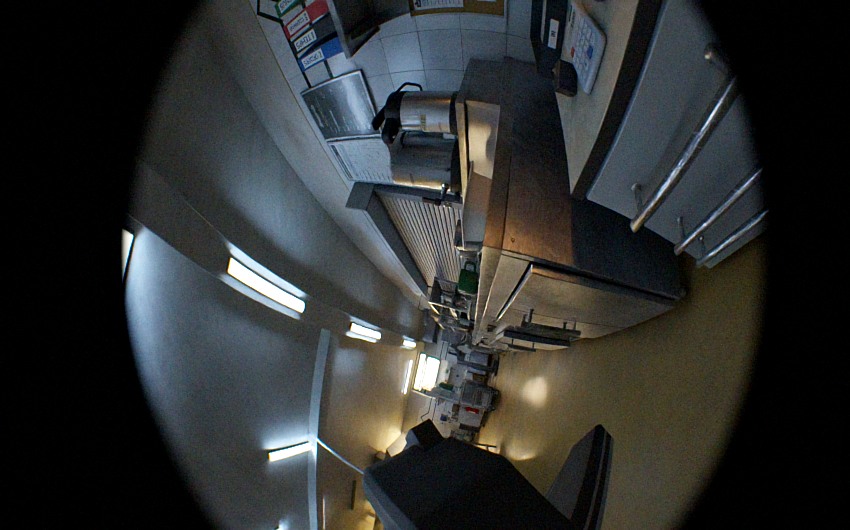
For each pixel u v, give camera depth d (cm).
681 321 33.8
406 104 71.5
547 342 126.9
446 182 105.0
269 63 69.3
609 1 8.0
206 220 73.5
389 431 636.6
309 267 249.4
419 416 808.8
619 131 17.6
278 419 164.1
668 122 10.4
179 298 42.1
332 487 259.0
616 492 31.3
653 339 51.3
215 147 70.5
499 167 49.8
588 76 18.6
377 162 155.3
